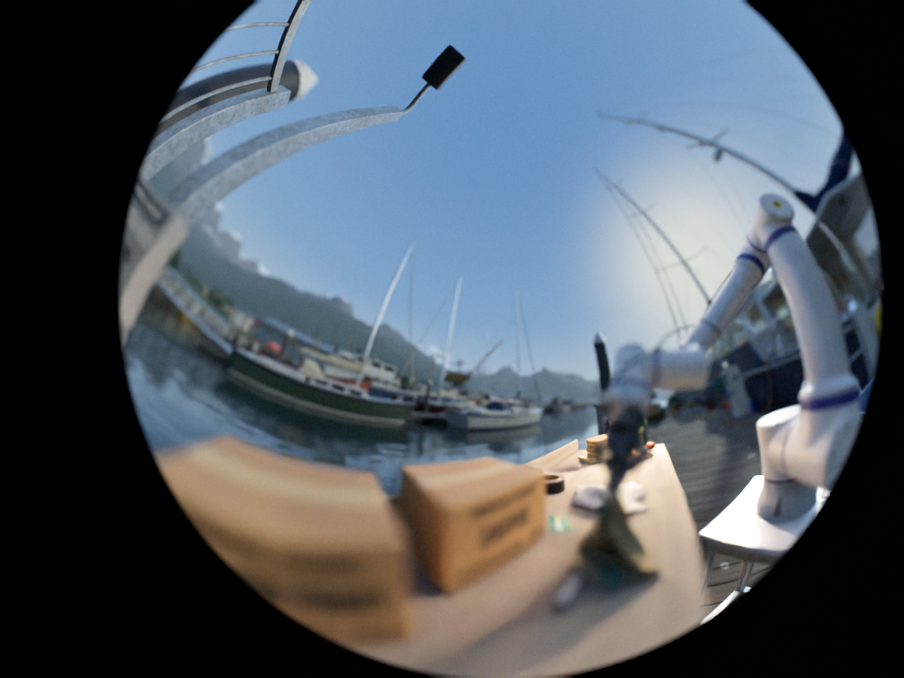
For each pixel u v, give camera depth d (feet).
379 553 0.167
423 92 2.357
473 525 0.507
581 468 2.031
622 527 0.409
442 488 0.687
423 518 0.530
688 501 1.725
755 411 4.439
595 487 1.138
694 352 0.832
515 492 0.774
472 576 0.296
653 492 0.857
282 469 0.267
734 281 0.939
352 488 0.425
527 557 0.471
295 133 0.749
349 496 0.361
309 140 0.978
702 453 3.769
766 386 3.795
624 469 0.647
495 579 0.300
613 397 0.891
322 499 0.261
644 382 0.966
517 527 0.629
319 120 0.965
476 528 0.504
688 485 2.378
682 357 0.874
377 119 1.875
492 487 0.769
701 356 0.775
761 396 4.117
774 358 3.618
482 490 0.721
